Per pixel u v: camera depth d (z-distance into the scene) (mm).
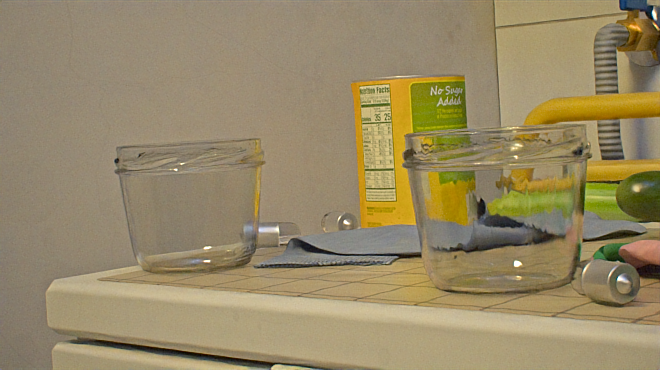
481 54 1038
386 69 938
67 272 708
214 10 800
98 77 727
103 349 615
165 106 767
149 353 595
